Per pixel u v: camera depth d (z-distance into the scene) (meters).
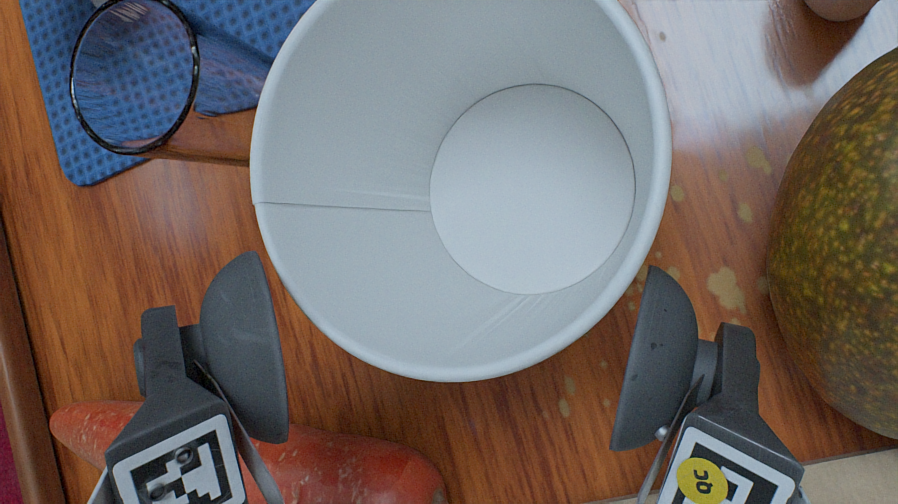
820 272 0.141
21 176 0.293
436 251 0.218
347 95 0.177
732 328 0.143
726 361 0.133
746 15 0.199
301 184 0.170
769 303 0.198
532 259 0.213
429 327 0.171
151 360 0.124
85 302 0.282
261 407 0.132
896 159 0.126
